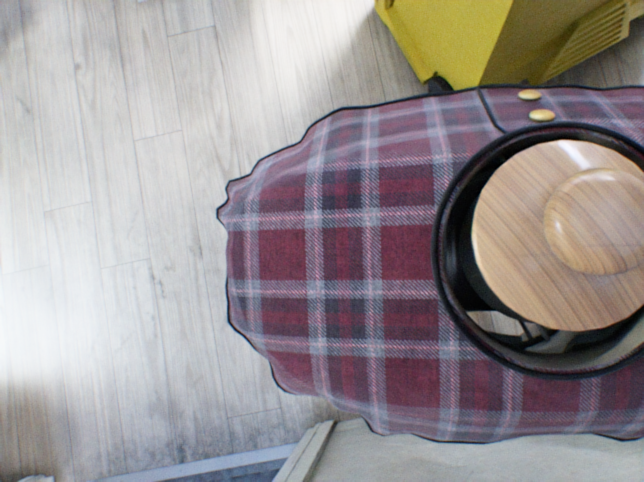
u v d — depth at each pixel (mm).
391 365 349
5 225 1984
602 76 1851
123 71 2021
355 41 1951
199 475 1802
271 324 373
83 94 2024
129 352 1879
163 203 1938
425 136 369
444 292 308
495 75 1452
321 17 1975
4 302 1945
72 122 2013
